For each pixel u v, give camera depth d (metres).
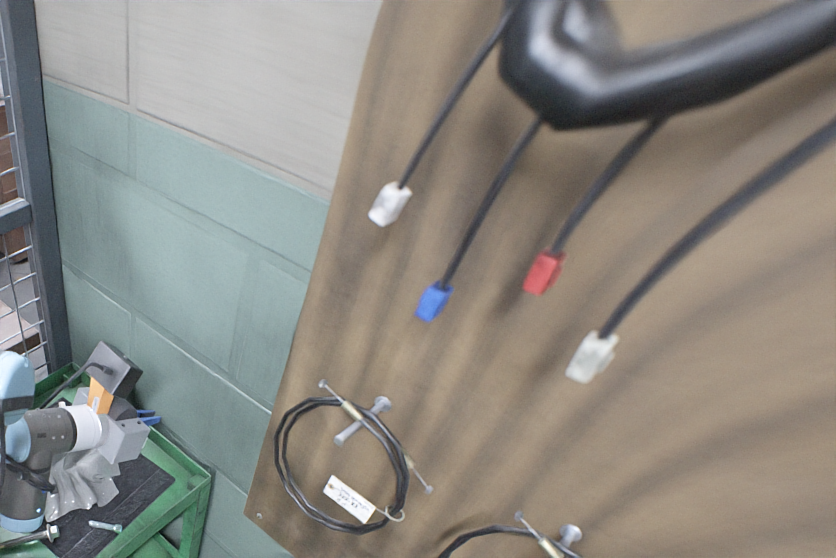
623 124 0.271
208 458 0.928
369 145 0.435
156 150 0.644
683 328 0.352
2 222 0.822
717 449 0.376
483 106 0.359
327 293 0.551
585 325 0.382
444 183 0.406
